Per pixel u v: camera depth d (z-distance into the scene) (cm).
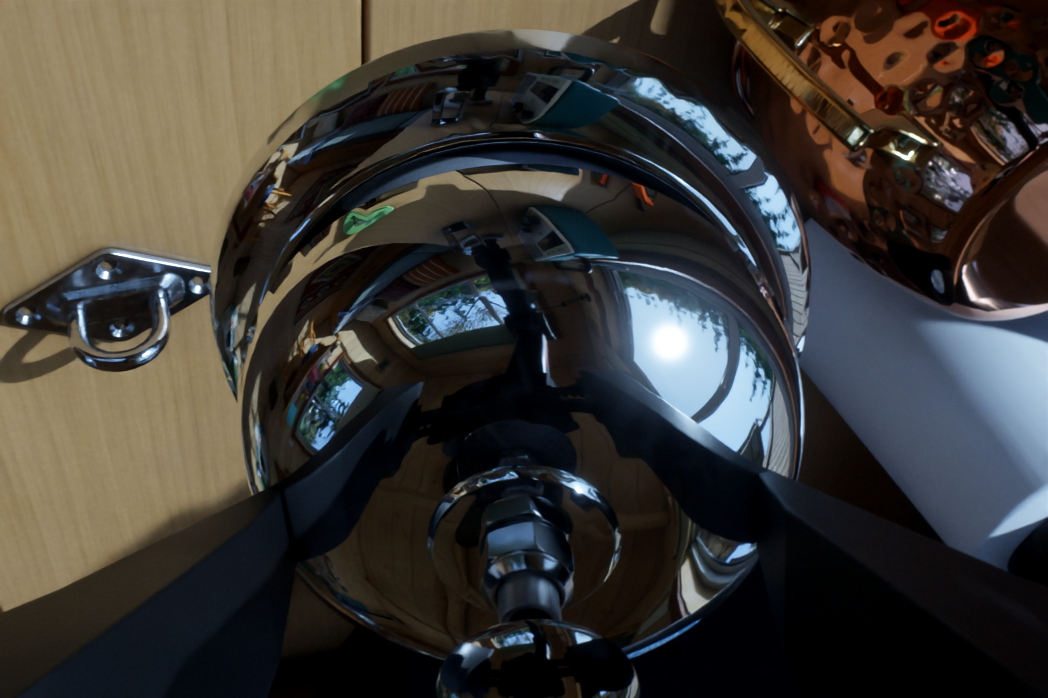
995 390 34.3
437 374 12.5
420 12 32.0
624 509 12.8
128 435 41.5
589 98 14.8
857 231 30.8
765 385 12.9
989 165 27.4
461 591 13.3
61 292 35.8
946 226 28.3
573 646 10.7
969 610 8.6
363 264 13.2
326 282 13.4
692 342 12.5
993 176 27.4
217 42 31.3
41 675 8.7
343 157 15.3
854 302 38.0
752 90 34.3
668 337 12.4
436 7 32.0
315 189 15.4
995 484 33.5
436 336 12.5
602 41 15.2
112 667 9.6
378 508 13.1
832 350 38.7
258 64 32.1
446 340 12.5
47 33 30.0
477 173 13.5
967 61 28.0
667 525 12.9
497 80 14.9
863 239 30.8
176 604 10.8
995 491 33.5
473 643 11.0
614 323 12.3
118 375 39.3
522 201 13.0
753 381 12.8
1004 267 29.3
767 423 12.9
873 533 10.6
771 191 15.5
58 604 10.3
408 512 13.1
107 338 37.6
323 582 14.2
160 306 35.9
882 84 29.2
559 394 12.3
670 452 12.5
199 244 36.1
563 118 14.6
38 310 36.3
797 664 11.8
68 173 33.2
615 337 12.3
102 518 44.5
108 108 32.0
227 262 16.7
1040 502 32.7
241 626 12.2
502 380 12.3
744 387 12.7
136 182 33.9
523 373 12.3
